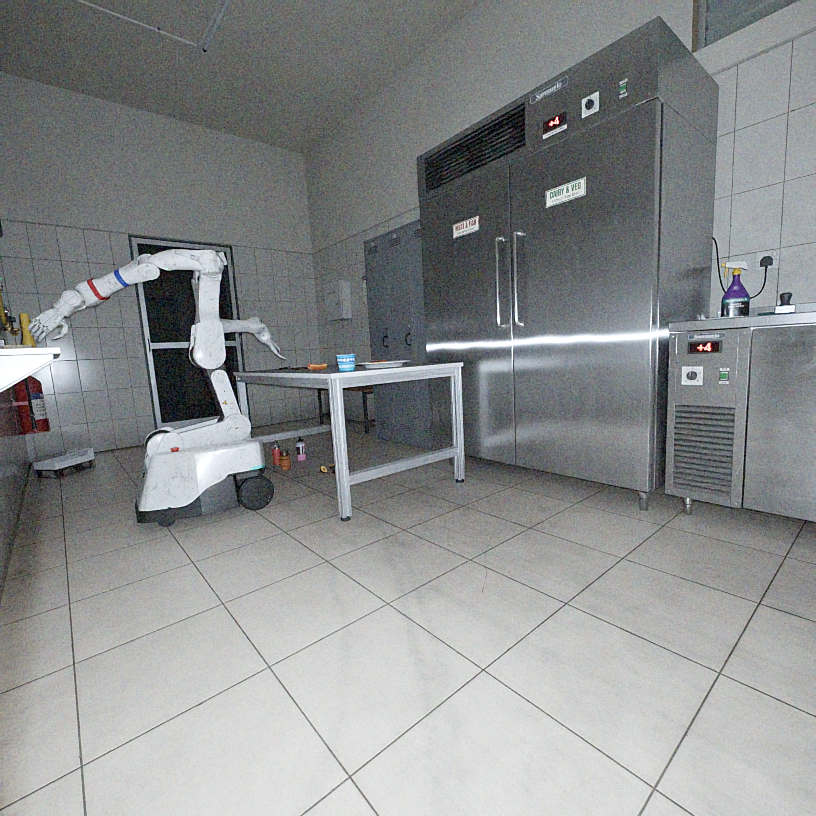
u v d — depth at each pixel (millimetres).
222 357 2267
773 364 1557
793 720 888
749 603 1277
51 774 861
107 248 4054
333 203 4889
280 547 1833
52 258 3803
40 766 880
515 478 2596
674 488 1867
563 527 1873
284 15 3102
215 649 1207
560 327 2074
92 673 1140
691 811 729
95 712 1010
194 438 2219
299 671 1105
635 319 1806
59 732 960
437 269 2657
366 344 4751
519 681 1031
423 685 1036
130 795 810
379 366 2317
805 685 973
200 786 820
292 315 5296
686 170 1882
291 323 5295
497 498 2273
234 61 3550
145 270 1961
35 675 1144
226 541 1925
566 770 811
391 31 3316
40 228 3738
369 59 3618
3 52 3306
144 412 4343
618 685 1003
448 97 3420
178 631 1298
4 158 3564
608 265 1862
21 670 1167
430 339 2788
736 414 1662
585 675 1038
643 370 1808
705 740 855
